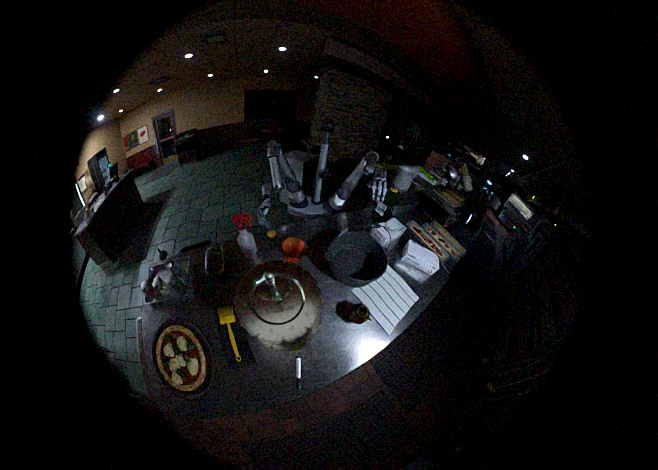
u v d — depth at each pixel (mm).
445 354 1086
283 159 907
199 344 329
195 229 1736
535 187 1575
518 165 1842
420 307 655
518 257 1540
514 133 874
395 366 1031
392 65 1575
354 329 547
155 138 2327
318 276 708
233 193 2533
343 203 1227
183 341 303
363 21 328
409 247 852
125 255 883
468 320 1417
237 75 2669
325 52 1207
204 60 957
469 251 2634
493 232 3985
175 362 219
